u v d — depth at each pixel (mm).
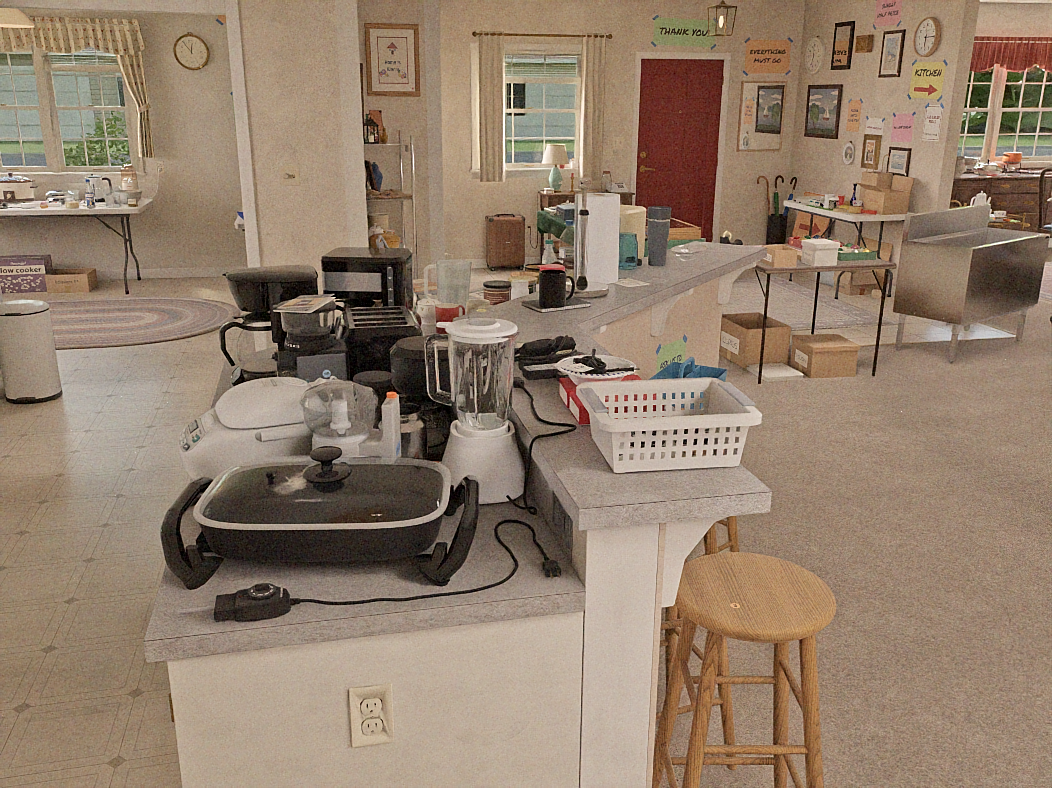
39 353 5303
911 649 3038
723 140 9729
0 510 3998
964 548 3715
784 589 1926
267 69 5385
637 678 1654
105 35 8104
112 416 5148
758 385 5765
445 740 1606
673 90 9481
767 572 1992
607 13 9106
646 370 3540
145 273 8871
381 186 7740
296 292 2521
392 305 2729
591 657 1620
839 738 2617
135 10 5143
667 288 3163
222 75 8523
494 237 9263
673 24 9277
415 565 1640
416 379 2015
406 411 2023
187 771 1514
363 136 5818
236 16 5257
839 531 3849
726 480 1587
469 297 3784
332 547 1548
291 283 2510
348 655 1516
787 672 2043
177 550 1552
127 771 2477
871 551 3683
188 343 6637
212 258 8975
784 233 9931
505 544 1718
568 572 1619
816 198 8739
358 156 5636
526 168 9488
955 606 3295
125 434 4881
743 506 1546
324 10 5359
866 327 7212
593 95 9216
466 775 1638
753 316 6504
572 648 1608
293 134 5519
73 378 5818
